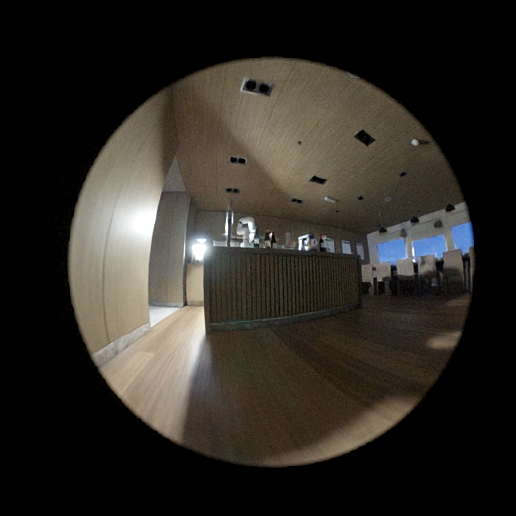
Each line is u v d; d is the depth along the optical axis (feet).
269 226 13.563
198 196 9.345
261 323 5.060
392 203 9.552
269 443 0.754
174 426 0.733
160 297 7.589
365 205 10.720
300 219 14.621
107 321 1.636
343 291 6.490
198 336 3.853
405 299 6.696
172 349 2.726
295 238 14.375
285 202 11.159
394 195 8.333
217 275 4.677
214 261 4.699
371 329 3.714
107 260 1.841
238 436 0.829
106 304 1.707
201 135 4.403
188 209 8.897
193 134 4.232
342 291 6.465
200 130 4.122
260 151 5.879
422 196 7.245
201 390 1.570
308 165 6.855
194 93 2.341
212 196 9.624
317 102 3.094
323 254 6.162
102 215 1.535
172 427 0.706
